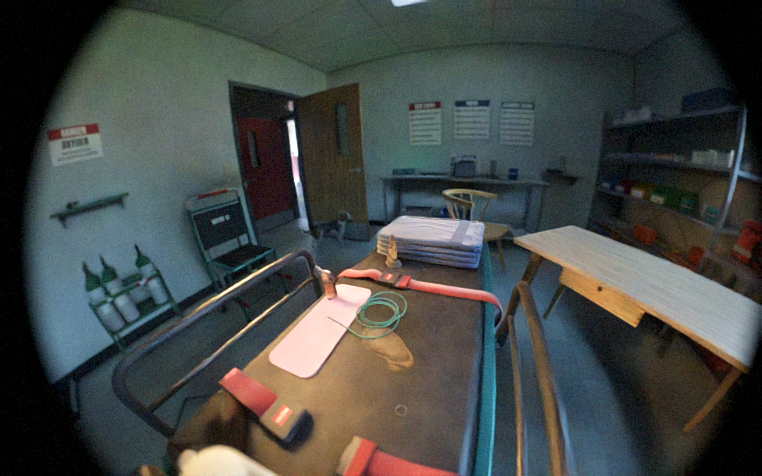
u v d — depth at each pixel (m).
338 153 2.528
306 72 2.433
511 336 0.393
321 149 2.583
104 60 0.532
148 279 1.016
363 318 0.502
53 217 0.449
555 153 2.209
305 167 2.771
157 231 1.222
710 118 0.546
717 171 0.552
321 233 2.514
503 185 2.622
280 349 0.396
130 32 0.599
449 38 1.944
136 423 0.531
